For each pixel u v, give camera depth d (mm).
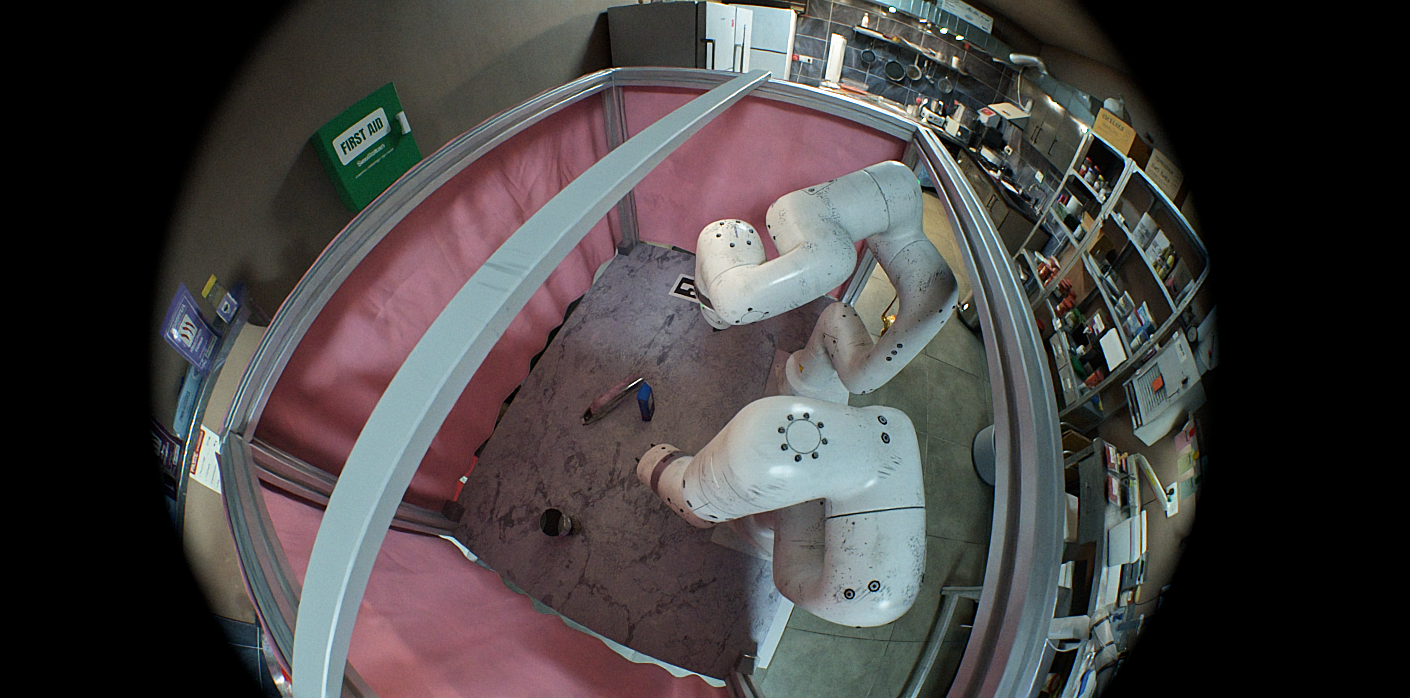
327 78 312
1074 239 1026
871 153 549
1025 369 141
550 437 707
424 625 223
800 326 869
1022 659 52
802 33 2635
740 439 201
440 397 122
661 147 235
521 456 681
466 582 411
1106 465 540
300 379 236
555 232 172
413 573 309
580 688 281
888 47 2291
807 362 626
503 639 304
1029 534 92
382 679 95
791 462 185
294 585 77
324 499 252
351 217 698
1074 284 1283
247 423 131
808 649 1052
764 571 556
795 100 492
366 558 82
